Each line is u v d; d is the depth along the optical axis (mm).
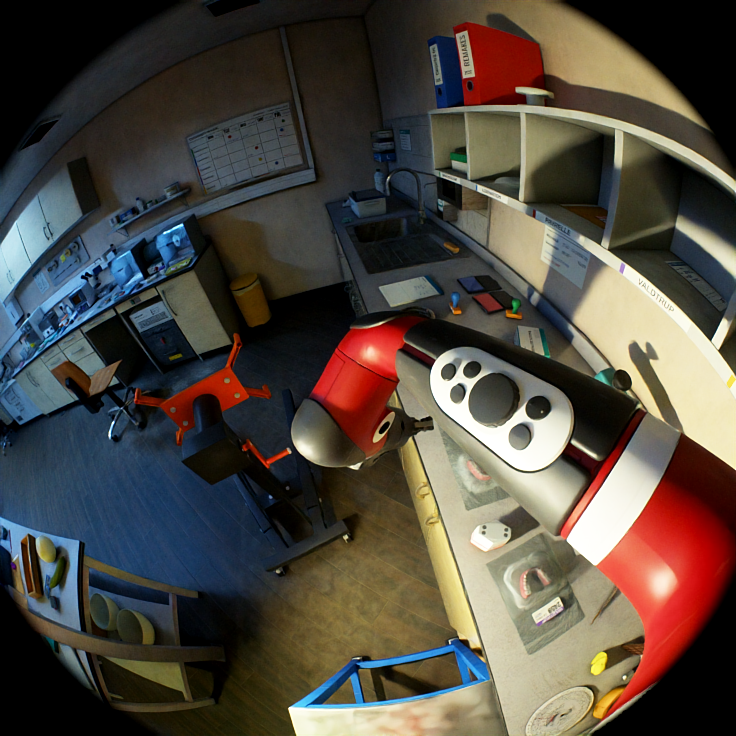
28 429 2295
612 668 188
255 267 2564
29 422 2364
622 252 328
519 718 190
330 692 459
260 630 1003
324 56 1309
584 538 103
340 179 2157
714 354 174
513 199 523
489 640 343
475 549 473
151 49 507
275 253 2517
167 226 1873
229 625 1011
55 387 2086
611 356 640
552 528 122
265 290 2761
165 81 1045
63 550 503
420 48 817
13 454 1969
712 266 236
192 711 539
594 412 115
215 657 814
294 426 331
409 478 1222
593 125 261
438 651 755
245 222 2235
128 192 1652
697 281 263
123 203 1699
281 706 689
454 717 264
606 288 596
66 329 1822
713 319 200
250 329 2694
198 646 814
